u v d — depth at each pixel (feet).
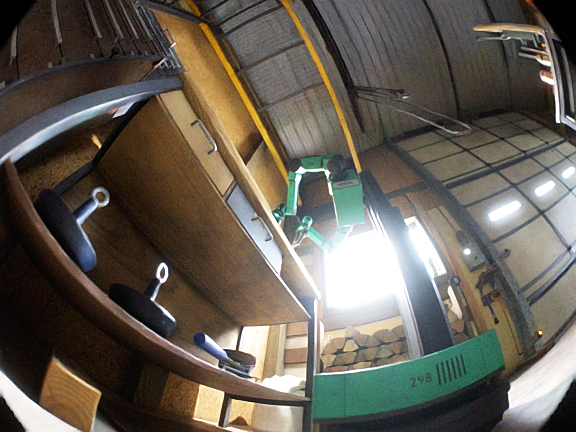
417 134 11.897
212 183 1.967
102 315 0.862
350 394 0.915
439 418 0.533
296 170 3.881
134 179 1.964
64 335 1.195
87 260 0.790
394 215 2.516
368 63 9.948
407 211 7.403
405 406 0.713
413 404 0.700
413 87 10.654
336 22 8.388
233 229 2.268
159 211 2.220
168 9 3.239
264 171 9.647
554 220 2.422
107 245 1.940
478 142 7.664
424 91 10.713
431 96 10.898
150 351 1.186
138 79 1.827
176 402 2.233
